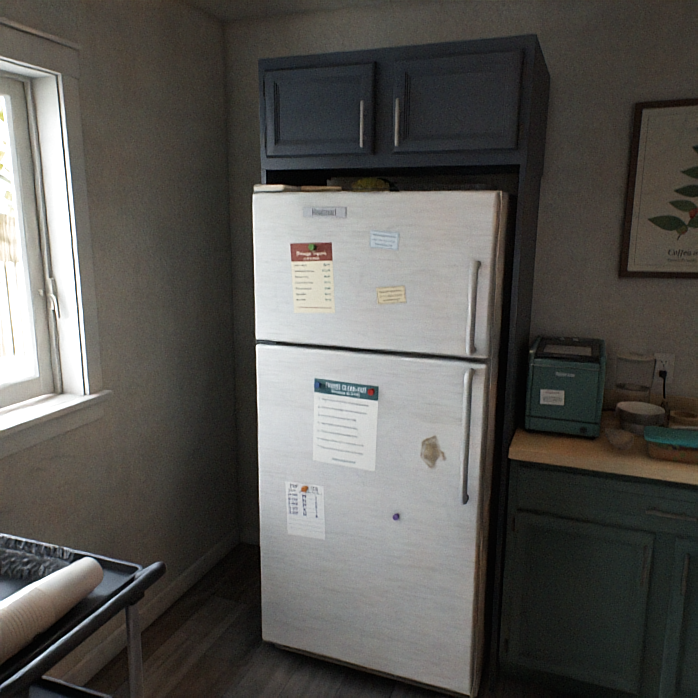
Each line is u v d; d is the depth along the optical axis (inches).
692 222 88.67
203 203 106.73
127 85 87.88
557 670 84.12
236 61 108.66
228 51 108.83
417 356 75.54
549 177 94.67
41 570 52.20
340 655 86.32
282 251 77.82
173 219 99.53
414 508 78.18
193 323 106.79
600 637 81.59
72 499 84.47
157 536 102.44
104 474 89.73
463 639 79.25
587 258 94.96
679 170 88.02
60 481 82.25
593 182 92.72
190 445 108.94
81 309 82.37
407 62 75.08
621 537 77.84
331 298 76.69
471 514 75.68
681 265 90.14
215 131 108.40
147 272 94.73
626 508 76.96
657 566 77.81
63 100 77.09
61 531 83.18
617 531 77.86
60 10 76.56
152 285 96.04
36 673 38.92
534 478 80.30
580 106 91.46
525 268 82.71
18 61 70.87
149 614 101.65
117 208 87.82
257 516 125.46
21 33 70.96
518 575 83.49
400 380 75.59
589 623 81.74
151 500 100.18
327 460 81.22
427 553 78.73
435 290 71.98
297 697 86.83
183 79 99.23
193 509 111.48
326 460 81.27
